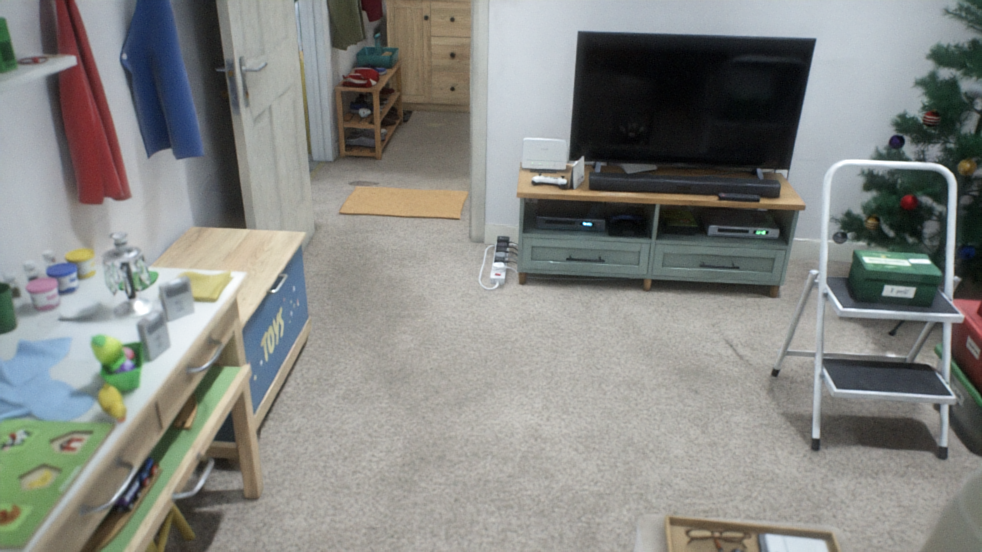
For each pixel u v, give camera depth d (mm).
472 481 2417
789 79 3304
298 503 2319
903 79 3480
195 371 1795
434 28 5823
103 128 2243
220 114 3257
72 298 1916
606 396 2825
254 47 3054
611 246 3444
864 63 3461
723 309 3412
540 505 2331
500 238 3855
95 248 2388
